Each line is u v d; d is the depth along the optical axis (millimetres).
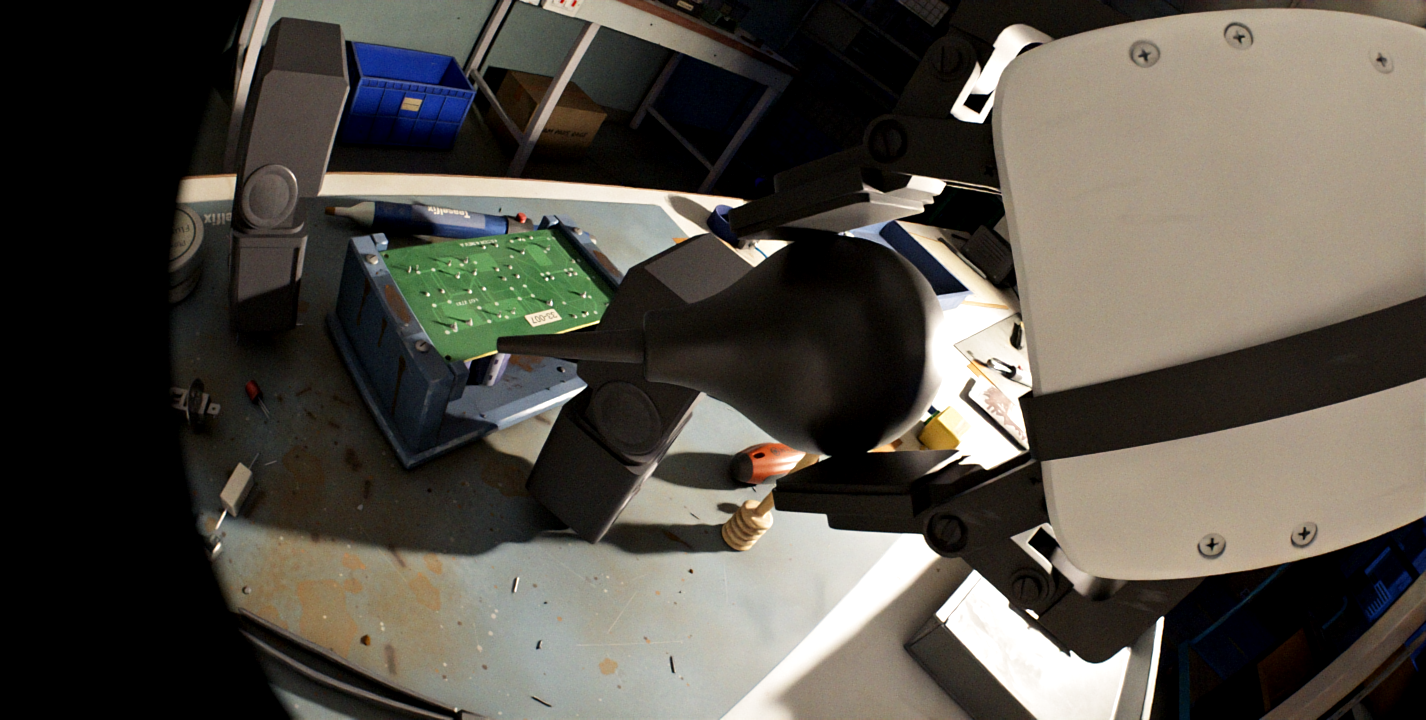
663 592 284
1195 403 84
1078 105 94
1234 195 79
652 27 1916
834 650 324
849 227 159
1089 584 120
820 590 356
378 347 224
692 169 3309
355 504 194
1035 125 99
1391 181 61
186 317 158
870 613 368
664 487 344
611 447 238
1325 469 72
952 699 341
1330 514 72
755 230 144
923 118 119
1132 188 89
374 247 233
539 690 196
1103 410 95
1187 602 3020
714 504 360
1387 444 65
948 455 147
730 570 325
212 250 192
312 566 156
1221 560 85
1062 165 97
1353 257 67
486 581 220
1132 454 93
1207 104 80
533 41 2297
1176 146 84
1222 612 3290
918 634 354
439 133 1773
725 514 359
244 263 161
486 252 302
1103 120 91
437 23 1819
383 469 219
